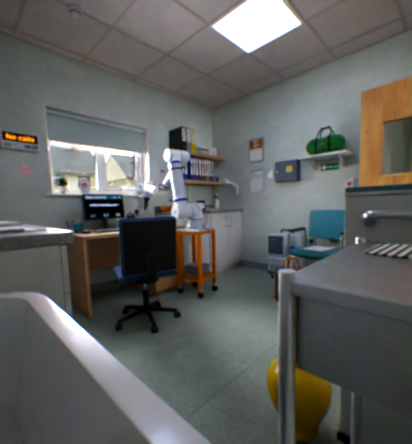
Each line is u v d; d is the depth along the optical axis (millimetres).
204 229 2674
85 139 2819
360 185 2532
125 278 1868
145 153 3363
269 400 1230
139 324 2083
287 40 2429
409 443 749
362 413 835
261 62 2787
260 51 2592
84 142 2813
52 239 769
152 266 1874
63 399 209
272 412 1159
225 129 3957
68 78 2601
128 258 1806
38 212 2463
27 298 342
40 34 2247
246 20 2124
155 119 3377
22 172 2356
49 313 290
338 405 1188
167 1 1926
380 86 2349
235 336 1848
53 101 2513
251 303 2461
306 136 3084
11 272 700
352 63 2678
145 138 3334
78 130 2763
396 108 2281
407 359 286
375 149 2417
